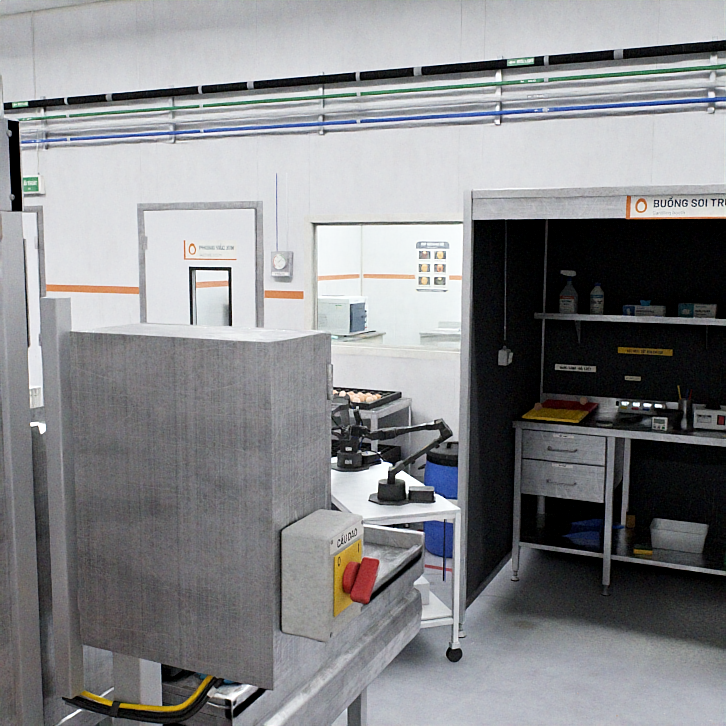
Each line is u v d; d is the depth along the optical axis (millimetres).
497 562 4709
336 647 1765
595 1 5087
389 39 5630
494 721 3447
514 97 5256
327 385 1237
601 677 3809
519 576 4987
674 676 3821
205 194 6337
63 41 6713
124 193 6634
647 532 5060
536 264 5097
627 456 5156
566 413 4859
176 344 1151
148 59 6410
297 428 1167
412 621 2139
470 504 4212
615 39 5065
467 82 5451
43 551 1283
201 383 1142
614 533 5039
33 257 7070
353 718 2251
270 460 1111
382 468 4564
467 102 5381
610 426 4648
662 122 5010
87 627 1273
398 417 5901
